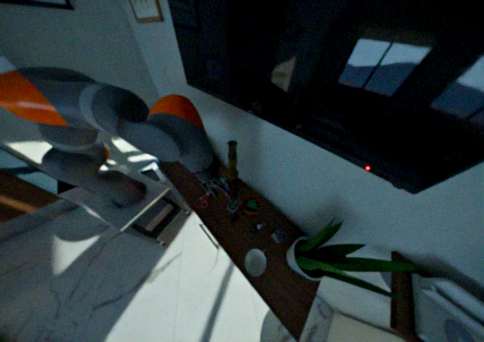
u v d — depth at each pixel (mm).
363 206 358
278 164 525
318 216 516
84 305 776
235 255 526
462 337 213
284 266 517
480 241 216
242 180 862
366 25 163
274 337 785
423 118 170
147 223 921
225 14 291
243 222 632
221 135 738
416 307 252
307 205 529
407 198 273
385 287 451
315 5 186
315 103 262
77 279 858
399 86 171
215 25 326
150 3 538
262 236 594
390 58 164
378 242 381
